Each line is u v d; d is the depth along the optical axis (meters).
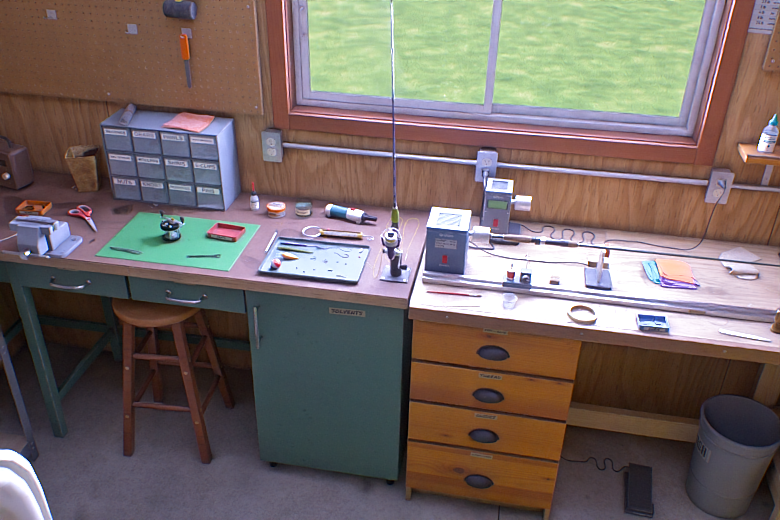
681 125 2.610
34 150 3.030
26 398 3.237
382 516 2.744
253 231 2.678
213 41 2.636
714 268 2.537
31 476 1.353
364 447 2.744
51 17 2.694
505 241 2.635
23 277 2.624
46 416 3.147
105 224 2.703
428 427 2.579
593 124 2.633
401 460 2.858
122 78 2.770
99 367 3.421
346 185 2.858
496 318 2.270
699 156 2.550
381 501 2.801
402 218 2.795
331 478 2.890
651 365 3.028
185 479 2.873
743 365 2.952
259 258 2.528
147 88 2.773
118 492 2.814
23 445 2.869
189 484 2.853
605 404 3.168
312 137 2.782
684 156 2.559
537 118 2.662
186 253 2.538
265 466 2.935
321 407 2.681
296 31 2.653
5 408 3.182
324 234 2.652
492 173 2.677
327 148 2.770
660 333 2.219
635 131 2.620
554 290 2.370
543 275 2.475
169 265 2.478
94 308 3.403
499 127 2.644
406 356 2.628
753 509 2.811
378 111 2.748
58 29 2.717
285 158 2.846
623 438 3.110
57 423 3.003
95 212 2.778
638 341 2.222
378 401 2.619
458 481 2.684
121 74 2.763
